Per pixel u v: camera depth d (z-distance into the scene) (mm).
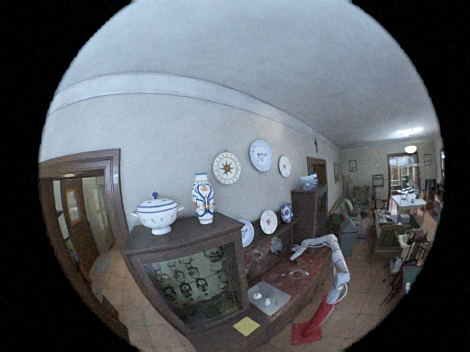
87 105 265
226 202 911
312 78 705
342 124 1590
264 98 1064
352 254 1600
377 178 2933
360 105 901
